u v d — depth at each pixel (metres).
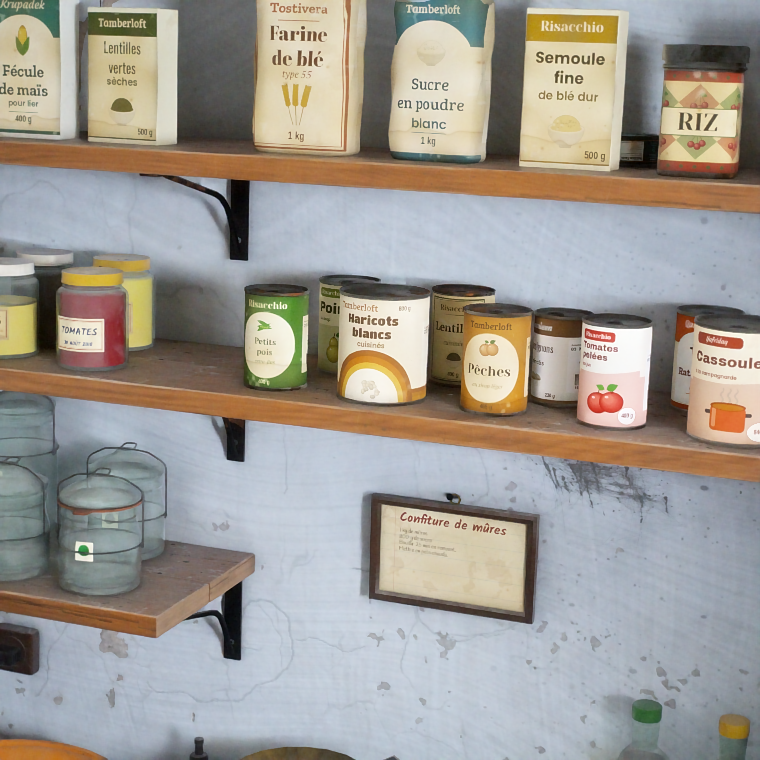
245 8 1.938
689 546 1.856
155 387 1.762
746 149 1.756
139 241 2.047
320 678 2.061
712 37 1.749
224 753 2.135
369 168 1.627
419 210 1.905
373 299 1.675
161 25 1.760
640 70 1.783
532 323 1.879
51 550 2.041
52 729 2.231
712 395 1.568
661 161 1.568
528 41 1.617
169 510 2.098
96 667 2.186
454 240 1.896
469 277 1.897
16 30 1.816
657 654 1.893
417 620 1.998
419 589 1.974
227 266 2.008
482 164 1.649
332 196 1.941
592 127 1.609
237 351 1.981
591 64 1.598
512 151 1.852
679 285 1.809
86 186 2.060
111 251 2.064
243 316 2.012
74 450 2.135
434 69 1.643
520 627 1.950
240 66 1.954
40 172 2.081
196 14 1.963
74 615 1.854
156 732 2.169
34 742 2.076
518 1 1.818
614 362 1.607
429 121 1.654
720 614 1.857
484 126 1.670
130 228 2.048
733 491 1.827
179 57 1.981
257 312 1.739
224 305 2.019
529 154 1.637
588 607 1.914
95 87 1.799
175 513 2.095
